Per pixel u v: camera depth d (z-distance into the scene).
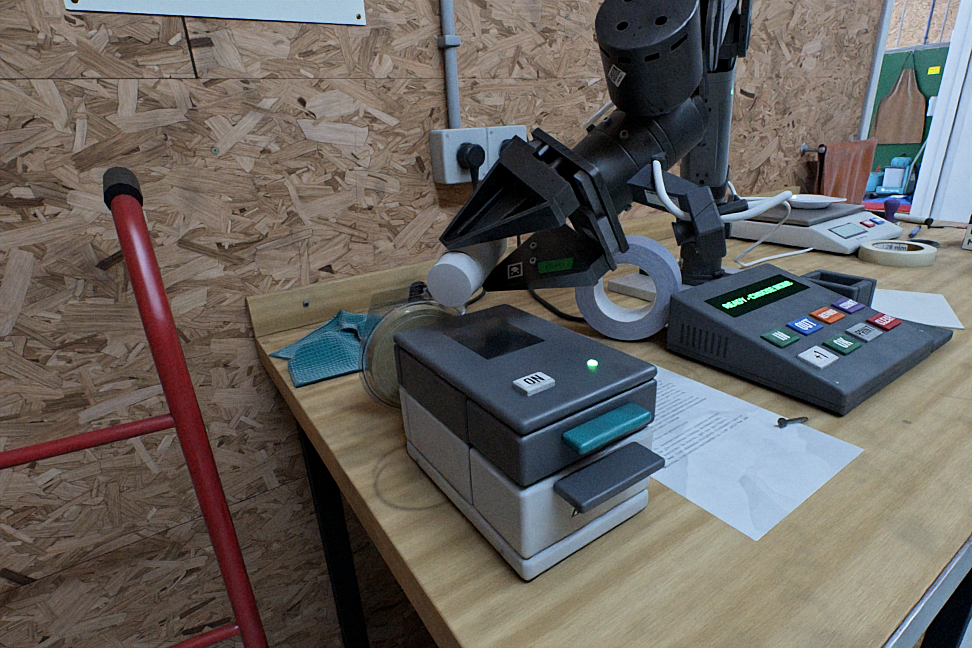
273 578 0.906
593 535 0.347
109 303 0.663
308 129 0.739
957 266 0.899
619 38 0.305
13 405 0.637
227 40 0.657
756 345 0.532
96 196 0.626
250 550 0.867
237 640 0.900
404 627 1.119
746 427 0.476
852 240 1.011
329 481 0.847
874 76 1.575
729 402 0.518
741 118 1.289
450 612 0.311
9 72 0.556
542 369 0.339
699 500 0.389
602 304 0.681
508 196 0.380
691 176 0.728
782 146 1.425
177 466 0.765
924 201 2.315
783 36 1.293
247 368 0.783
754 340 0.535
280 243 0.760
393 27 0.765
